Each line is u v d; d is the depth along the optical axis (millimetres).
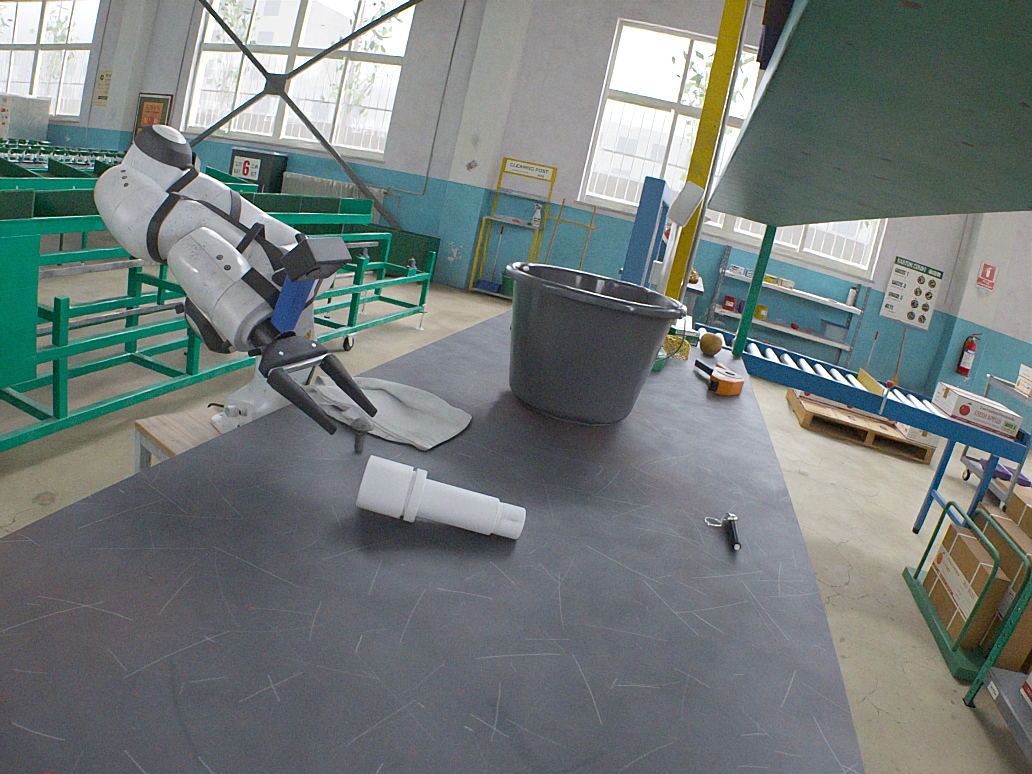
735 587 740
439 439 973
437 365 1367
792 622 684
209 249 781
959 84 245
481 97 7205
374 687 478
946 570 2404
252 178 8143
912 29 208
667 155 7181
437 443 961
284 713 428
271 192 8204
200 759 366
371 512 739
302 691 454
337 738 419
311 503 726
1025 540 2153
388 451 908
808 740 496
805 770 460
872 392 2913
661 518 886
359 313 5466
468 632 571
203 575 553
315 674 476
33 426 2011
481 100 7213
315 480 779
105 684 397
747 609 697
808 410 5005
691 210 1955
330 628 533
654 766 451
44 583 471
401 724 448
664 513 904
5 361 1801
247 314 753
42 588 465
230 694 430
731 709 528
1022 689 1672
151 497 648
